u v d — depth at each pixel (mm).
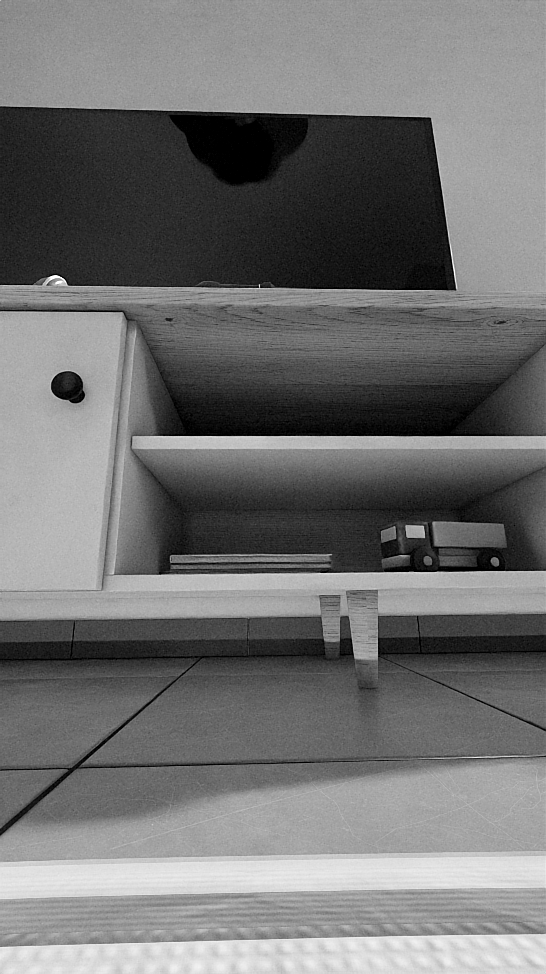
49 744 295
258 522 840
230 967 104
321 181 833
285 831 178
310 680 530
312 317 535
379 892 131
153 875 140
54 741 302
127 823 186
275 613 815
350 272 776
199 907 125
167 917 121
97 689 489
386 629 806
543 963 104
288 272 772
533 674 554
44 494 452
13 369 490
